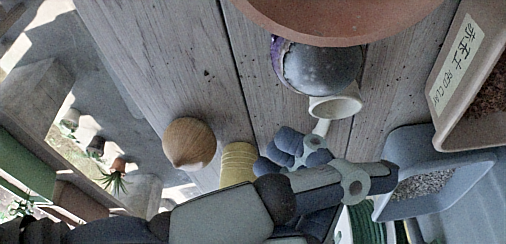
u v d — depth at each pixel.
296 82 0.206
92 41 1.149
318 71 0.192
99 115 1.575
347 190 0.095
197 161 0.334
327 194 0.093
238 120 0.357
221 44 0.263
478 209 0.471
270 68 0.289
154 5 0.225
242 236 0.080
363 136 0.395
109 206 1.642
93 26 0.235
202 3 0.227
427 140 0.344
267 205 0.087
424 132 0.354
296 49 0.191
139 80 0.295
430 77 0.283
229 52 0.271
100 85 1.376
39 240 0.065
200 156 0.332
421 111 0.352
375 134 0.392
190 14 0.235
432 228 0.653
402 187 0.432
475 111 0.272
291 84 0.213
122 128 1.687
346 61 0.191
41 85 1.088
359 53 0.196
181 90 0.311
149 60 0.274
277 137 0.135
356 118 0.361
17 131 0.973
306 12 0.141
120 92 1.426
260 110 0.343
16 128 0.956
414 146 0.342
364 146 0.417
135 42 0.254
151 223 0.086
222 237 0.079
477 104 0.260
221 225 0.080
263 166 0.151
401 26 0.129
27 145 1.061
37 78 1.093
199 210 0.083
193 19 0.239
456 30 0.224
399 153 0.347
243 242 0.081
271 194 0.087
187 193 2.504
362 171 0.095
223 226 0.080
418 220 0.771
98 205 1.557
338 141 0.404
